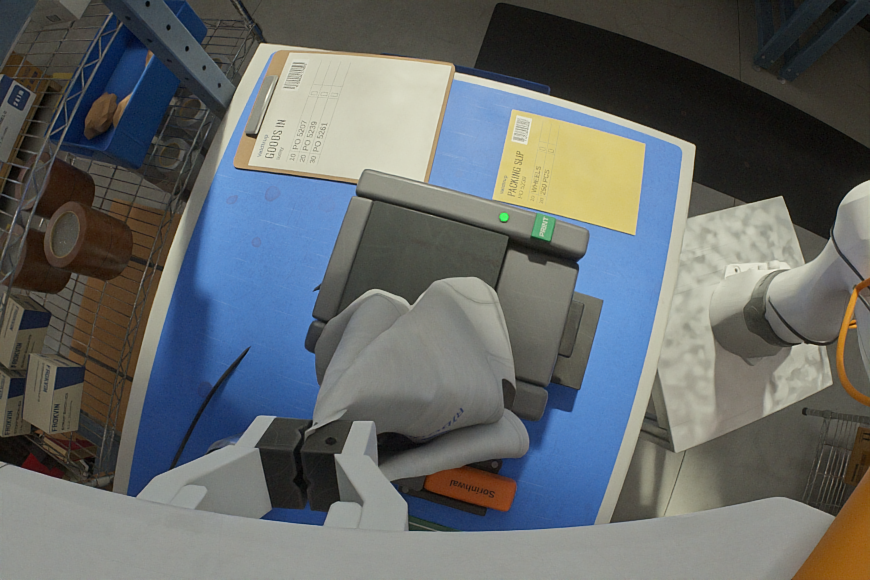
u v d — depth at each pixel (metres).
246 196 0.615
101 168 1.630
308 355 0.580
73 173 0.803
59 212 0.713
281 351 0.582
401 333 0.171
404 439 0.334
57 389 0.739
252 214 0.611
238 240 0.607
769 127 1.459
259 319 0.590
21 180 0.736
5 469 0.056
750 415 0.643
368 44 1.609
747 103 1.477
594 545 0.051
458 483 0.507
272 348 0.584
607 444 0.541
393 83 0.620
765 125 1.461
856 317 0.366
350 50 1.610
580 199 0.583
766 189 1.428
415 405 0.146
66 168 0.781
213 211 0.616
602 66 1.528
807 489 1.279
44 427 0.721
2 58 0.242
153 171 1.097
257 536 0.053
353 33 1.622
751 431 1.331
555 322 0.418
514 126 0.602
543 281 0.423
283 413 0.572
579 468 0.539
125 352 1.052
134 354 1.050
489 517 0.538
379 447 0.258
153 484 0.070
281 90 0.632
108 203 1.602
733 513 0.054
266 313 0.590
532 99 0.608
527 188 0.589
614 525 0.056
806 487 1.165
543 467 0.543
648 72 1.516
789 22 1.185
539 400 0.395
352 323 0.275
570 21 1.567
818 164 1.426
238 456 0.084
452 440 0.212
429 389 0.156
